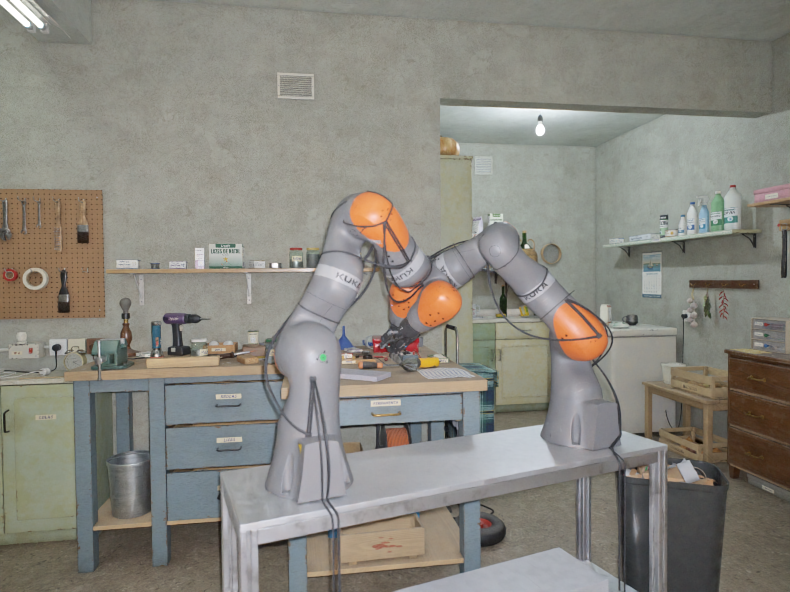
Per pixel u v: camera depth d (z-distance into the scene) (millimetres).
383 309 3092
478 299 5381
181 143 2902
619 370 4198
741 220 3697
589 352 1752
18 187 2785
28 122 2785
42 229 2787
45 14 2411
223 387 2400
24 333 2757
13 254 2769
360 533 2002
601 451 1732
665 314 4493
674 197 4364
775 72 3415
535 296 1801
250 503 1354
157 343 2555
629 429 4222
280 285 3000
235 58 2935
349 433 3079
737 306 3742
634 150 4883
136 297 2886
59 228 2775
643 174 4759
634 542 2054
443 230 3607
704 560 1976
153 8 2865
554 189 5476
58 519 2573
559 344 1817
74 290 2817
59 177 2814
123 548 2540
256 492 1424
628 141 4972
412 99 3089
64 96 2808
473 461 1649
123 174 2861
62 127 2810
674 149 4356
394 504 1392
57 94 2803
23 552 2512
